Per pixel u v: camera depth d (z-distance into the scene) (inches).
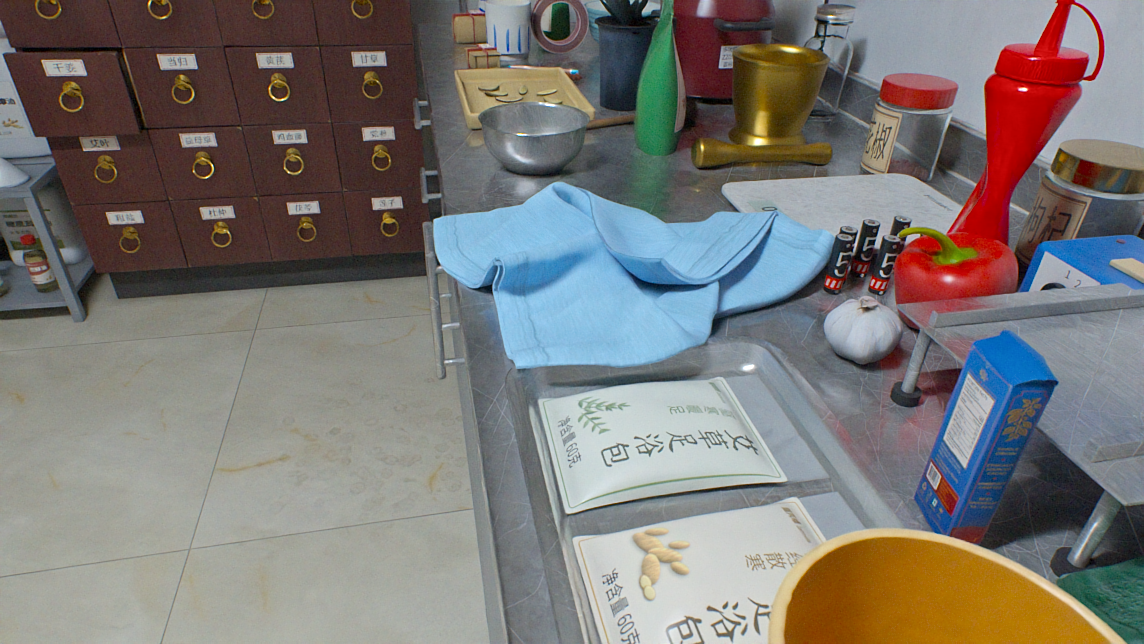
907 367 20.15
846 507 15.44
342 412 69.83
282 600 52.07
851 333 19.57
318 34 73.83
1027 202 29.40
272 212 82.34
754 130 35.28
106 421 68.01
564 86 44.03
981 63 31.99
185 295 87.70
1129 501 12.44
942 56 34.27
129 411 69.29
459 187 30.58
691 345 18.58
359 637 49.73
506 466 16.45
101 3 68.75
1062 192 23.37
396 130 80.39
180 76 73.20
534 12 51.03
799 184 29.83
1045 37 19.88
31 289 82.63
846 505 15.49
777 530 14.00
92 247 80.32
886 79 30.95
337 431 67.49
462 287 23.37
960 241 21.14
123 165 76.55
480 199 29.54
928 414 18.42
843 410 18.47
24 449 64.65
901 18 36.85
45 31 69.03
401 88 78.18
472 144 35.30
